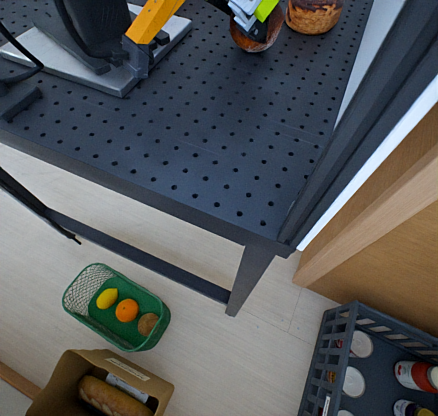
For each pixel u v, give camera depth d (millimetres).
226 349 853
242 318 903
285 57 395
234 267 994
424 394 802
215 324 890
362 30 446
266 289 957
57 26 372
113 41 358
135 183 267
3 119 300
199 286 739
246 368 828
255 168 283
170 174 274
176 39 394
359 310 739
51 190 1136
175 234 1054
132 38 276
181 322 889
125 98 332
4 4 442
